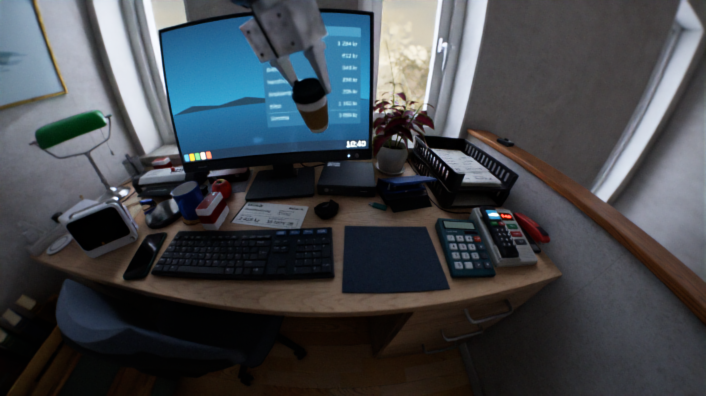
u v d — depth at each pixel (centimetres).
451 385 62.9
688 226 53.9
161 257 34.4
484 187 53.8
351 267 38.1
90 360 31.0
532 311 43.3
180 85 37.4
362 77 45.2
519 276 34.7
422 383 65.1
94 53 42.0
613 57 50.2
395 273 37.0
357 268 37.9
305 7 19.5
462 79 72.2
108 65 48.3
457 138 76.4
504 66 61.5
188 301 29.3
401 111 58.9
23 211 25.1
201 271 32.8
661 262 14.8
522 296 38.7
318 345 80.1
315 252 39.3
